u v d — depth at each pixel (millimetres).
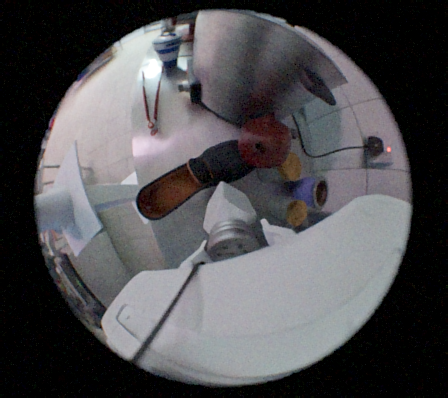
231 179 203
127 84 572
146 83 156
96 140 630
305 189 229
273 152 131
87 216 158
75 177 129
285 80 76
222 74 98
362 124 93
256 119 147
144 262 968
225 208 90
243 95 128
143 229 931
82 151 569
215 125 226
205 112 215
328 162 264
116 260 810
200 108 211
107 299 384
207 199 247
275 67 61
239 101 144
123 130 728
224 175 177
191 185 209
